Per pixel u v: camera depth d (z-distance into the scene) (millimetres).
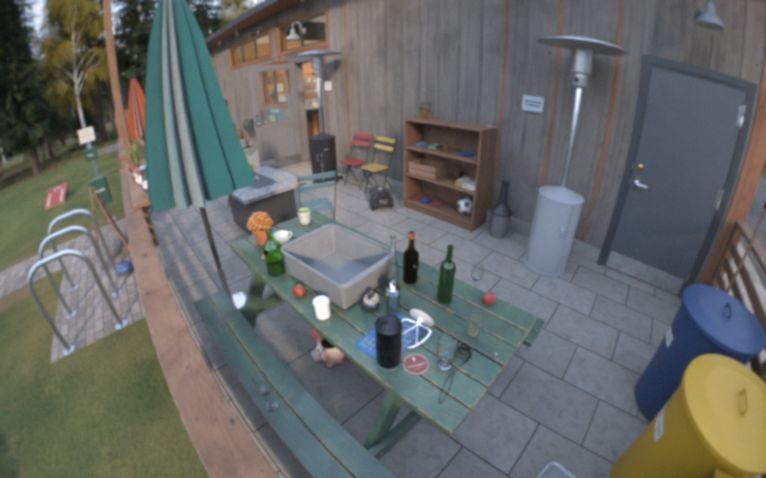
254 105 5483
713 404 692
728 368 799
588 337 2118
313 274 1465
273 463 1386
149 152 1569
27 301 2270
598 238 2940
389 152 4745
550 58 2628
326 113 5491
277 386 1383
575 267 2980
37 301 1551
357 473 1022
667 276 2444
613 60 2194
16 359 1568
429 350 1220
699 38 1520
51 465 979
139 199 1984
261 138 5844
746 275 1384
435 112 3889
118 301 2478
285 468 1368
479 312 1404
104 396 1552
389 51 4007
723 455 524
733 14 1184
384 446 1164
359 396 1811
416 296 1521
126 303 2464
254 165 6623
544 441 1445
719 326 1016
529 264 2978
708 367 844
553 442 1429
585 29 2251
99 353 1879
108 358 1855
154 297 1067
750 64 1251
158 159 1634
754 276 2491
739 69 1350
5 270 2768
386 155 4805
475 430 1570
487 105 3353
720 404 679
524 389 1786
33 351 1707
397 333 1044
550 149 3019
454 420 932
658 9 1677
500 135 3380
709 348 1020
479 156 3246
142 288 1113
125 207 1971
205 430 624
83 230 2167
